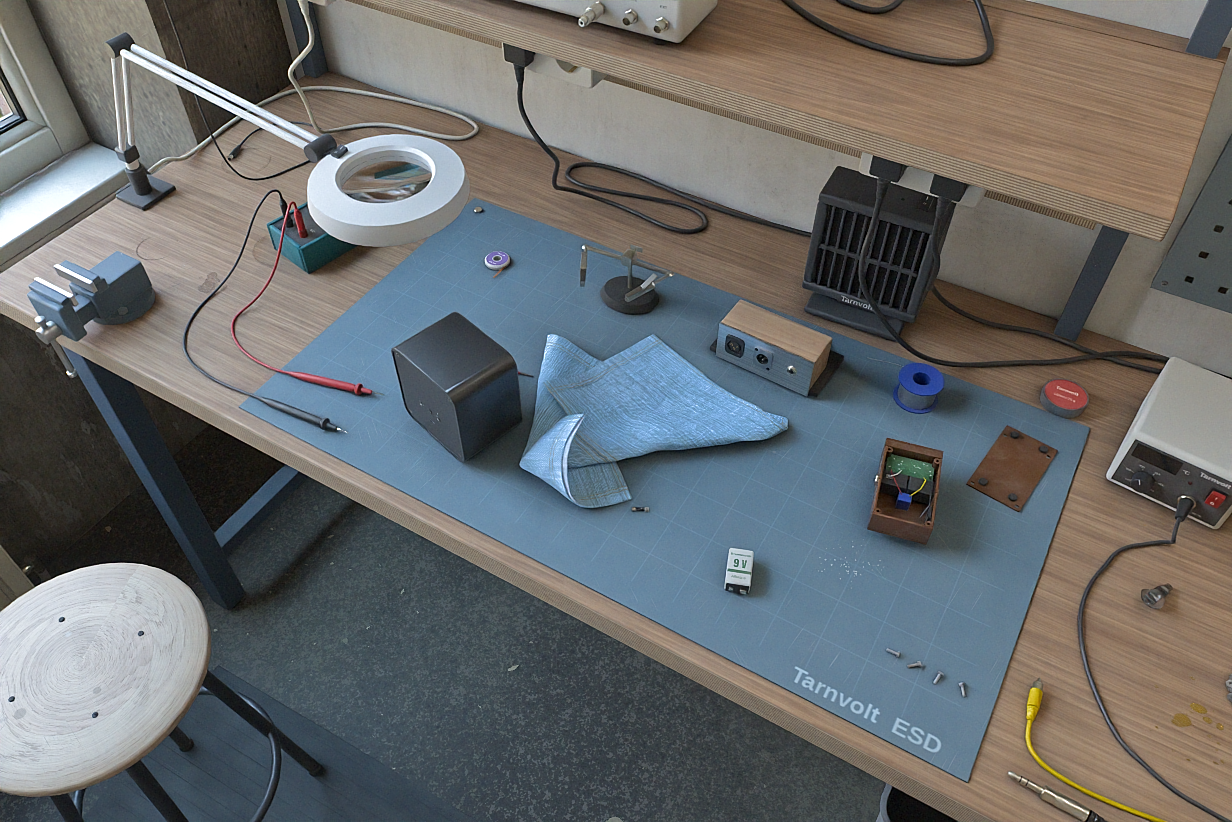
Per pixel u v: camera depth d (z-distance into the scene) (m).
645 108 1.456
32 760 1.197
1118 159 0.871
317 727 1.868
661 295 1.345
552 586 1.041
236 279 1.374
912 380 1.190
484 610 2.040
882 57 0.991
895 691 0.958
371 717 1.885
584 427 1.168
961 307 1.331
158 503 1.770
